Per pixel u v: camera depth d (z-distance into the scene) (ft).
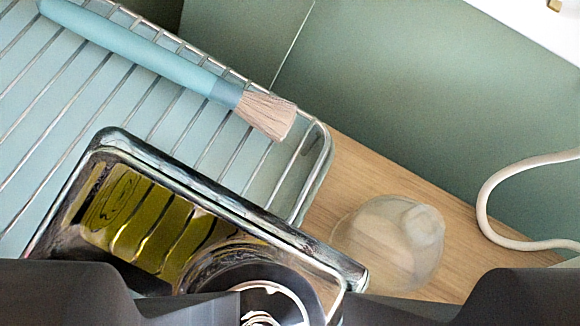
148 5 1.427
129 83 1.187
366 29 1.196
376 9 1.143
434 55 1.177
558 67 1.076
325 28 1.242
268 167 1.200
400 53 1.211
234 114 1.225
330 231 1.193
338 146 1.276
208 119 1.204
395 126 1.412
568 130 1.192
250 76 1.435
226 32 1.336
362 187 1.253
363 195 1.247
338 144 1.278
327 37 1.261
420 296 1.193
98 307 0.168
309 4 1.160
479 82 1.186
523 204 1.453
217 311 0.320
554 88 1.120
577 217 1.407
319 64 1.343
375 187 1.262
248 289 0.394
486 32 1.079
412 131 1.401
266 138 1.224
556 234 1.498
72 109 1.132
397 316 0.267
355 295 0.353
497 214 1.534
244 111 1.065
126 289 0.189
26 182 1.056
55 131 1.106
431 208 1.281
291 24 1.227
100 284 0.169
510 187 1.420
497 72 1.145
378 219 1.234
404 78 1.266
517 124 1.238
